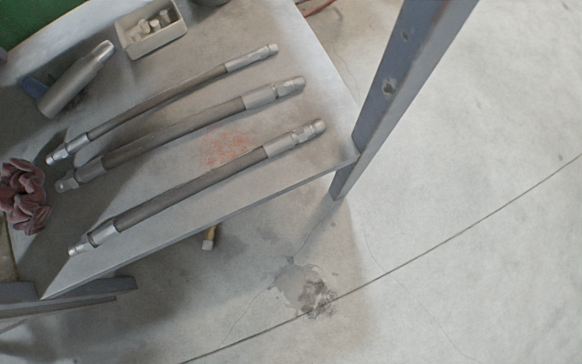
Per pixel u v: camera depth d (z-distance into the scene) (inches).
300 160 17.60
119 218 16.23
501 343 28.00
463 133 32.82
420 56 8.62
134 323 29.15
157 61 19.19
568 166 31.88
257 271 30.19
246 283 29.96
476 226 30.67
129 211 17.15
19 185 16.24
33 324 28.94
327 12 36.37
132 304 29.56
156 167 17.66
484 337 28.24
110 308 29.46
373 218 31.07
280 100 18.38
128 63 19.25
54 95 17.27
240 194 17.26
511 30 36.04
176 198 16.44
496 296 29.09
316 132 17.39
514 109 33.45
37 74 19.45
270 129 18.00
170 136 17.12
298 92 18.47
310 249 30.55
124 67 19.19
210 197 17.25
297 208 31.39
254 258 30.45
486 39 35.60
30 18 22.46
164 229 16.91
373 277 29.88
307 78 18.66
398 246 30.45
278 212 31.34
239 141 17.84
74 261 16.56
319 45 19.17
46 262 16.55
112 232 16.01
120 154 16.79
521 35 35.89
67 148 17.22
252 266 30.29
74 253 15.85
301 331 28.94
